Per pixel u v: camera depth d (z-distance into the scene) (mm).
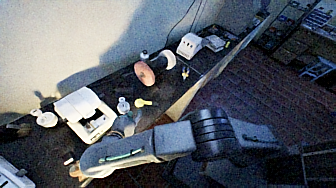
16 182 379
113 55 700
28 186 390
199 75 931
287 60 2840
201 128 232
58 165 467
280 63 2993
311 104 2290
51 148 494
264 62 2871
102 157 296
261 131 363
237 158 554
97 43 584
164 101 732
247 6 1295
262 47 3331
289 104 2167
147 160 273
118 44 678
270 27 2980
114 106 651
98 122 538
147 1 643
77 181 452
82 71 618
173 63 748
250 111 1891
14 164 445
